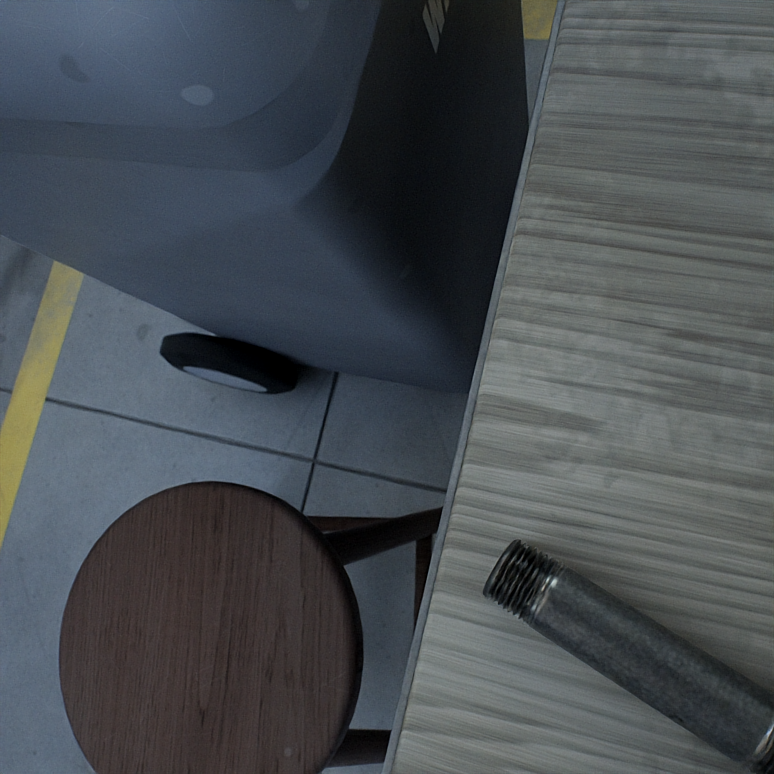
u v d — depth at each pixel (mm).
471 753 233
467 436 257
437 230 614
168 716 639
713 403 235
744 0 260
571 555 238
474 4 585
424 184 548
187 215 475
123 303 1293
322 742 595
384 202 469
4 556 1254
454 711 237
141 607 667
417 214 546
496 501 248
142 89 270
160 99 275
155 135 317
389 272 544
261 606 636
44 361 1315
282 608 630
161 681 648
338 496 1111
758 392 232
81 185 459
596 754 223
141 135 321
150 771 631
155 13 246
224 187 406
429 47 494
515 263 263
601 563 235
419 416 1103
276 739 607
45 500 1254
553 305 256
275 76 277
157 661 652
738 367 235
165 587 665
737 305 239
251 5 249
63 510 1240
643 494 235
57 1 254
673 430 237
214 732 624
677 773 216
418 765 237
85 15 253
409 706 242
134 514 686
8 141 363
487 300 931
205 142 313
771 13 256
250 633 634
